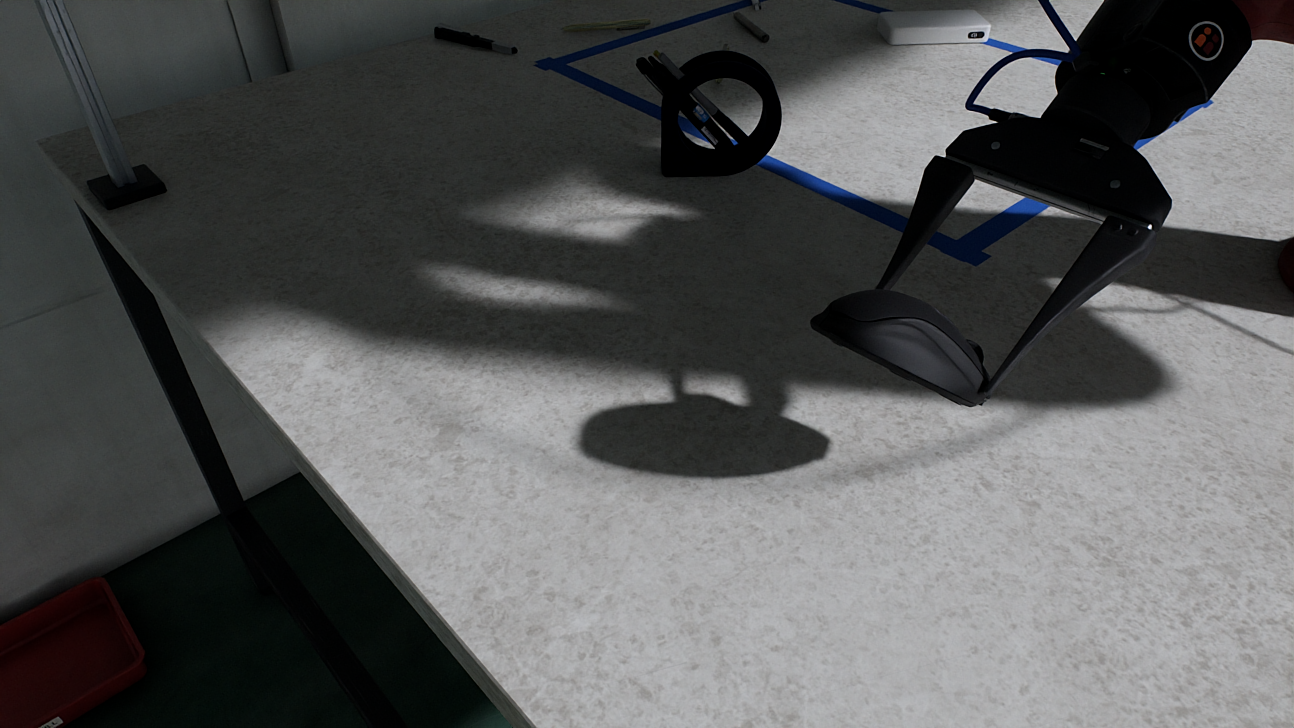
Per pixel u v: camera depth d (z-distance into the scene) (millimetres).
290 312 766
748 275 810
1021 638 514
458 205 911
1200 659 503
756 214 896
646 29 1326
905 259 583
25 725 1369
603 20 1358
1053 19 564
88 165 983
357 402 675
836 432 648
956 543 568
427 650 1473
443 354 720
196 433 1310
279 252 842
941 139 1031
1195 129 1051
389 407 670
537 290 791
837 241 855
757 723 474
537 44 1277
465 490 605
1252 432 648
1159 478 612
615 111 1094
